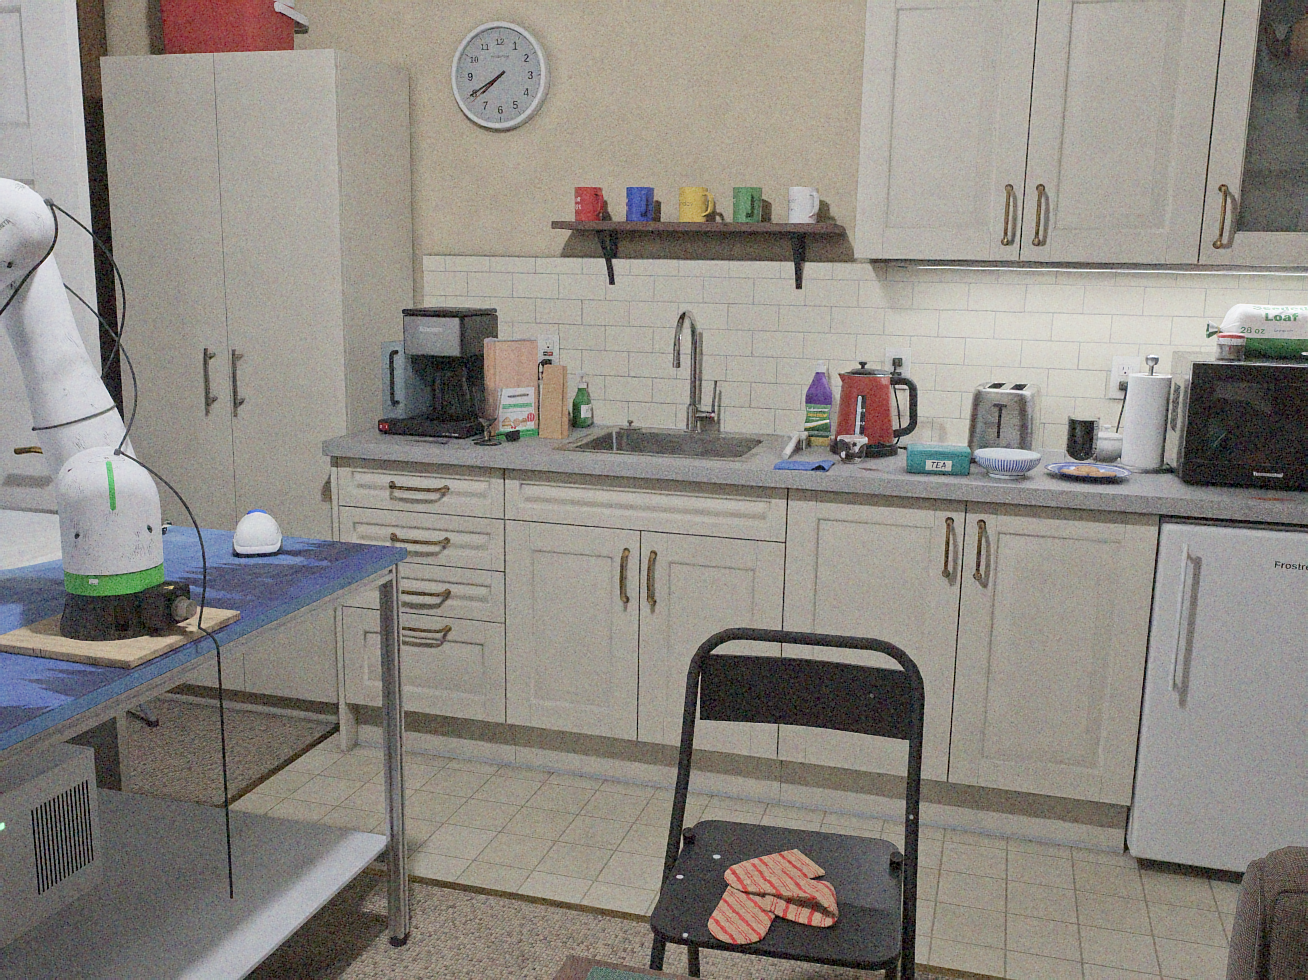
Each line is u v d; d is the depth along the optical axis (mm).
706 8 3374
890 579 2929
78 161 2675
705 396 3566
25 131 2686
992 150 2938
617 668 3176
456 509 3226
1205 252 2839
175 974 2001
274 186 3361
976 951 2518
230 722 3668
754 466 2976
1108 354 3231
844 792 3128
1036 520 2806
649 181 3507
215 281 3469
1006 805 3014
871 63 2973
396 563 2354
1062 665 2849
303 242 3367
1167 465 3028
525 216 3633
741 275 3472
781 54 3339
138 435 3640
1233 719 2723
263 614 1919
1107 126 2851
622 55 3463
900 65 2961
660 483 3050
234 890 2267
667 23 3411
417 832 2991
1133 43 2804
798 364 3471
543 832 3003
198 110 3385
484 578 3239
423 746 3465
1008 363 3308
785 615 3019
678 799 2014
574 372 3669
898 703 2024
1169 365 3194
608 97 3497
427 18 3608
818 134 3349
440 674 3332
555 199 3597
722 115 3414
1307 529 2668
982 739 2937
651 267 3542
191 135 3406
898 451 3254
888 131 2991
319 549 2338
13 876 2077
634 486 3071
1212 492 2741
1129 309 3197
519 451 3139
